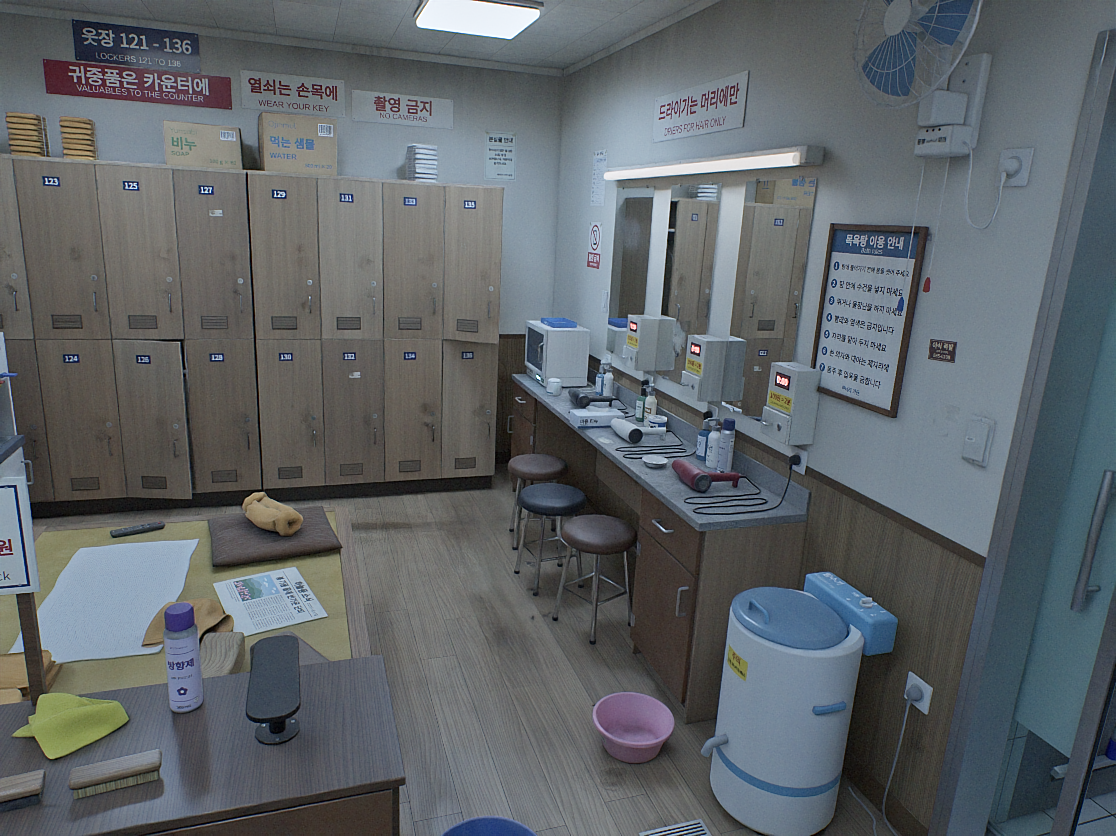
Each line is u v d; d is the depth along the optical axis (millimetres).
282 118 3950
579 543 3027
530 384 4304
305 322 4137
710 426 3156
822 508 2484
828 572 2327
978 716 1938
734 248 2941
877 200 2206
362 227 4105
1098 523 1720
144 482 4059
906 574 2142
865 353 2262
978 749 1973
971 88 1852
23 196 3589
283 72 4252
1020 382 1784
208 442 4137
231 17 3848
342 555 2827
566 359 4213
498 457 5258
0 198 3563
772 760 2071
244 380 4114
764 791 2102
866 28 2226
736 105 2886
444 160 4645
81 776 1367
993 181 1836
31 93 3916
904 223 2110
